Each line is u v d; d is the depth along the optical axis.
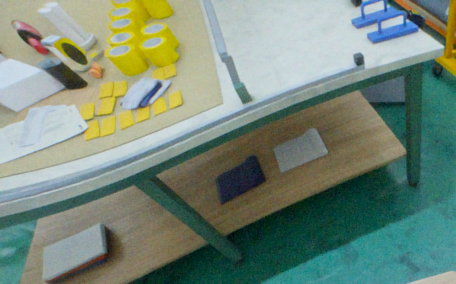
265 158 1.580
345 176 1.457
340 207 1.674
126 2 1.183
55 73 0.942
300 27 1.078
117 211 1.523
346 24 1.051
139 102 0.886
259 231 1.652
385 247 1.534
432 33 2.581
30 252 1.432
